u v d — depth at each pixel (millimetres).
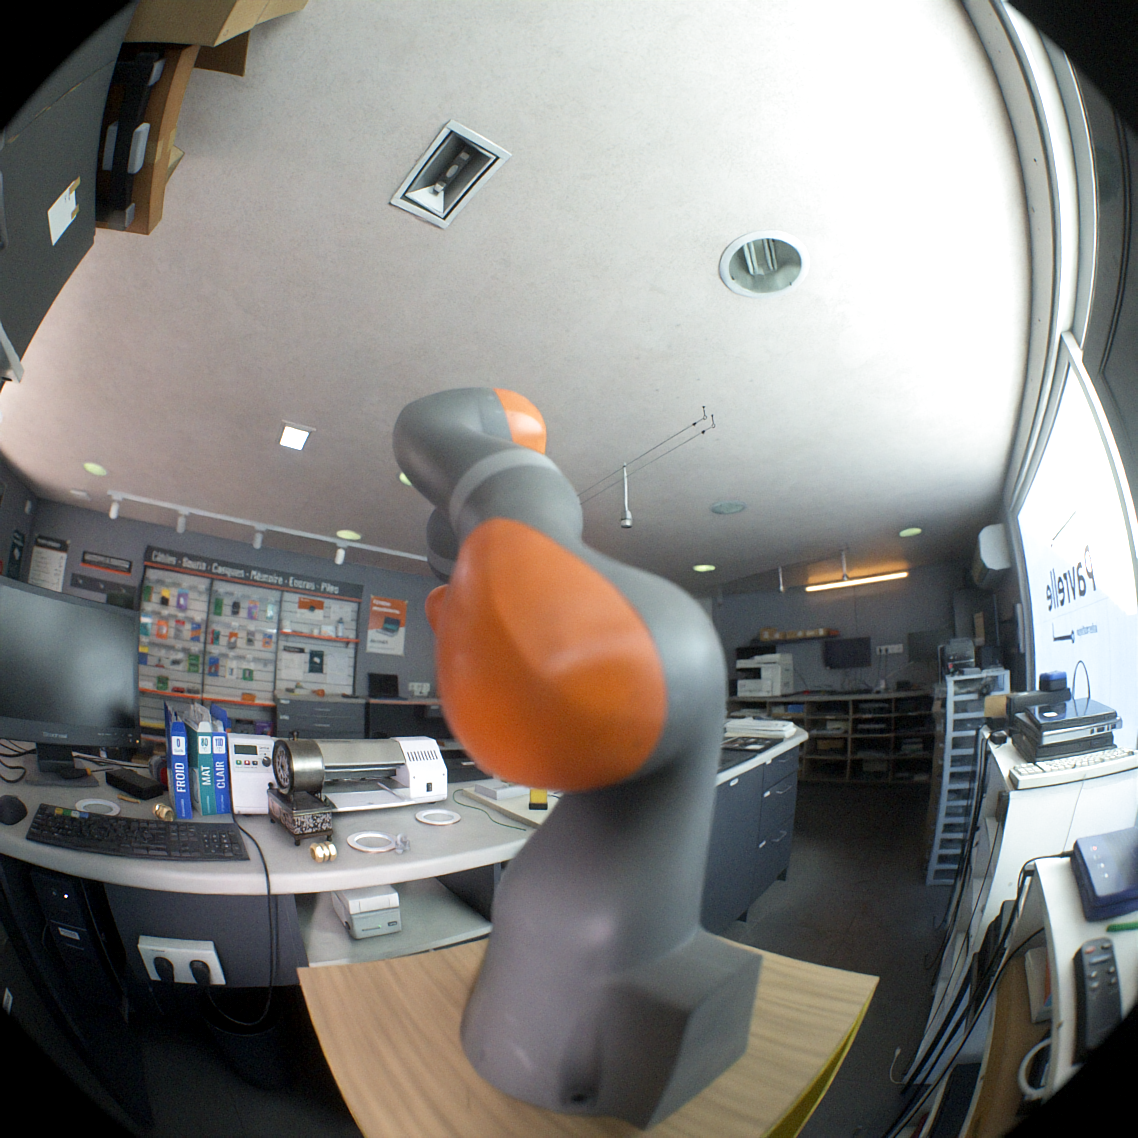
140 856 355
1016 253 489
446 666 261
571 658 237
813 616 4541
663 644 266
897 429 1452
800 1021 221
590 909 236
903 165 445
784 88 380
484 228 793
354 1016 231
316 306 968
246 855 510
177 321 858
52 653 479
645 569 4109
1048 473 1003
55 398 919
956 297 733
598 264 907
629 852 268
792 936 1337
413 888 894
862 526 2650
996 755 767
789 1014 236
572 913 235
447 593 314
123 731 630
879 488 2030
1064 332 518
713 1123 119
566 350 1242
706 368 1285
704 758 302
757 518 2636
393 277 915
